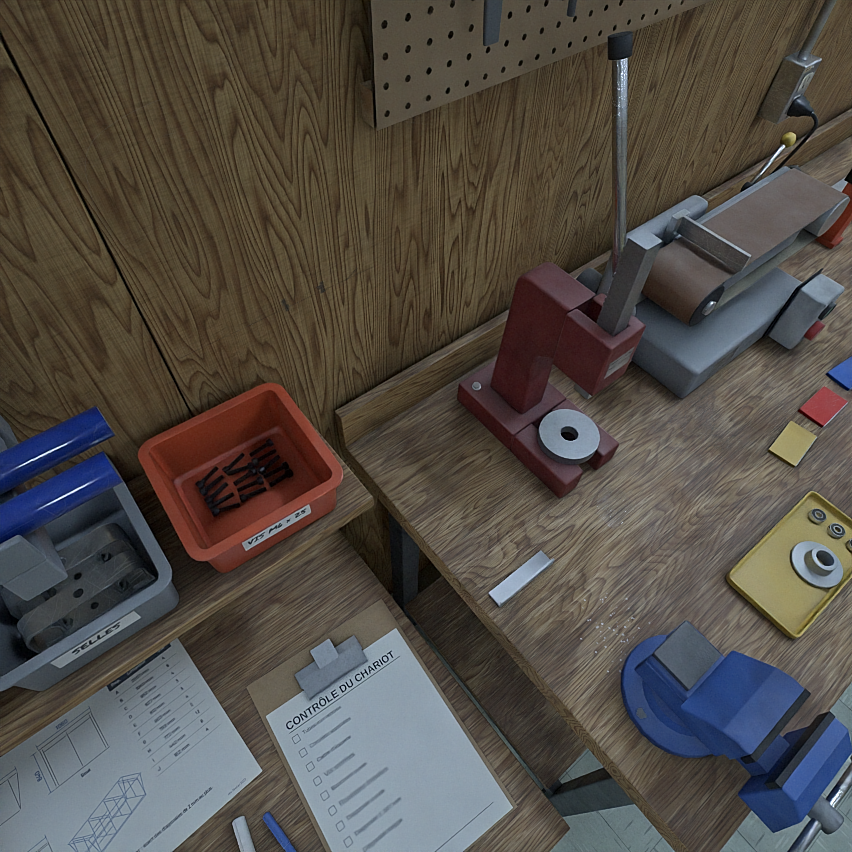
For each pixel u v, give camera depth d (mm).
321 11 495
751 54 987
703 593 816
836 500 905
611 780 889
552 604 802
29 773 787
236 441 731
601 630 784
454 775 795
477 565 831
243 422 716
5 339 508
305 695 847
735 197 980
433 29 545
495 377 928
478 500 890
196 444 693
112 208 493
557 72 722
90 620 612
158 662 871
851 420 993
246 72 489
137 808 768
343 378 858
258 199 575
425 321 896
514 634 778
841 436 974
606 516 880
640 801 689
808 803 576
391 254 748
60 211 469
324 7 494
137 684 853
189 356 649
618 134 636
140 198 502
